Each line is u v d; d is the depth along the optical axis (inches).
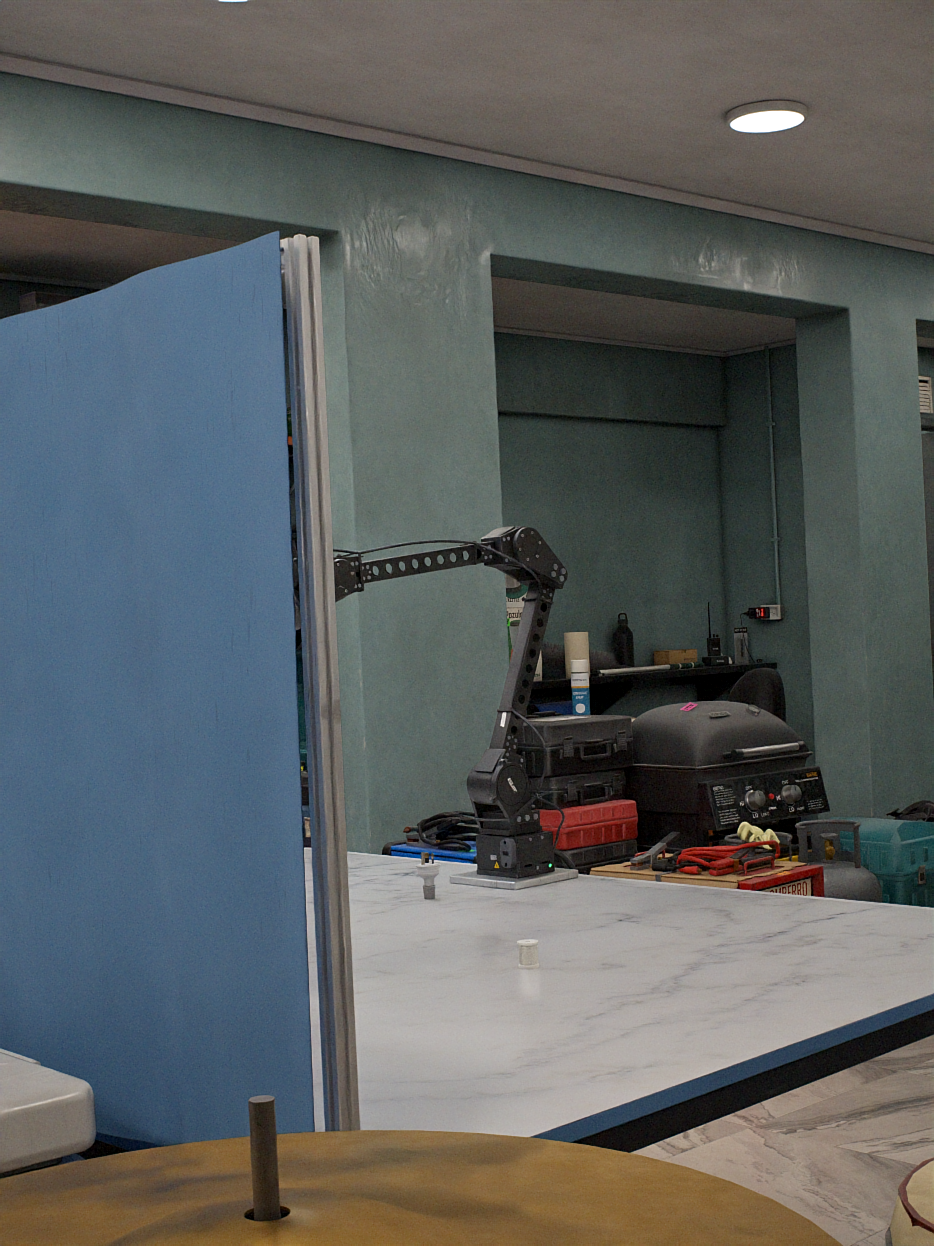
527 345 294.16
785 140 204.56
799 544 318.03
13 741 61.32
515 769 109.93
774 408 321.15
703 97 185.95
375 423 192.25
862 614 254.11
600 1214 21.94
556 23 160.59
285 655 50.28
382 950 89.67
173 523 53.89
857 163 216.67
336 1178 23.58
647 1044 67.43
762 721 215.48
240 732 52.18
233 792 52.42
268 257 50.30
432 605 197.04
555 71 174.84
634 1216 21.92
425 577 196.43
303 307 50.47
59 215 176.30
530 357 294.56
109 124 170.25
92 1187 24.13
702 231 231.55
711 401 326.75
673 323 294.07
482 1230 21.02
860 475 254.39
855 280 255.07
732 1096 64.32
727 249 234.96
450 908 101.93
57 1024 59.82
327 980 50.94
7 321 61.14
